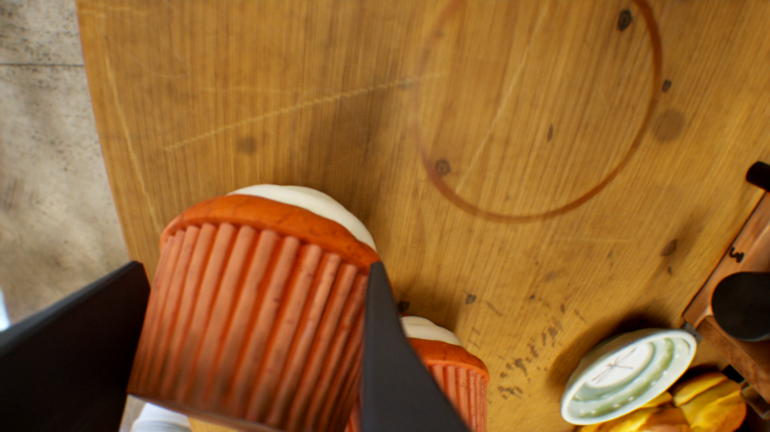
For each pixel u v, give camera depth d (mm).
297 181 123
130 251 130
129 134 107
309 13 96
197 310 69
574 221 148
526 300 171
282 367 68
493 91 115
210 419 77
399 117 116
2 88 800
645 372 213
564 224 148
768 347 164
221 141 112
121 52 93
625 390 219
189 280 72
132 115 104
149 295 85
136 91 100
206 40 96
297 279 75
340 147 119
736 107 127
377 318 58
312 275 77
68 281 1164
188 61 98
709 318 183
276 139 115
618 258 164
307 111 111
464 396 114
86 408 63
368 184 127
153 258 133
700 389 231
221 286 71
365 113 114
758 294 118
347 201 130
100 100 99
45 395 54
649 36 109
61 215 1026
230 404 61
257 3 93
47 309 60
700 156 138
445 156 125
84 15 86
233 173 119
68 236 1069
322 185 125
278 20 96
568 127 124
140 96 101
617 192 143
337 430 77
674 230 160
